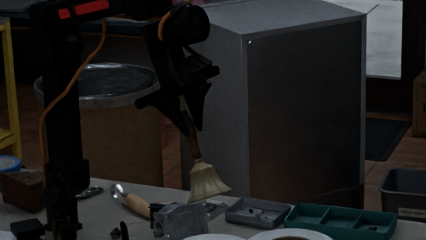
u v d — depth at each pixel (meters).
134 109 3.512
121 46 5.776
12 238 2.089
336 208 2.129
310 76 3.529
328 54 3.541
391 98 5.279
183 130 1.889
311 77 3.532
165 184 4.499
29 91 5.830
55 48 1.965
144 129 3.562
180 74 1.804
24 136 5.130
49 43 1.957
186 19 1.782
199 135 3.735
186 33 1.788
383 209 3.639
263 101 3.463
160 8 1.882
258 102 3.455
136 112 3.520
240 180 3.531
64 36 1.992
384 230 2.073
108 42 5.801
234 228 2.113
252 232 2.093
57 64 1.980
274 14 3.601
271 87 3.464
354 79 3.621
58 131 2.030
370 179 4.484
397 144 4.866
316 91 3.556
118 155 3.525
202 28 1.811
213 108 3.607
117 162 3.531
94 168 3.524
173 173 4.616
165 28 1.808
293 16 3.565
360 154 3.719
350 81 3.615
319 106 3.579
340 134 3.653
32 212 2.204
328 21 3.507
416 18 5.109
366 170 4.582
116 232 2.074
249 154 3.490
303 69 3.508
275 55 3.440
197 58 1.808
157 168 3.665
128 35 5.236
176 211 1.995
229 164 3.579
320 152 3.631
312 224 2.055
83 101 3.446
